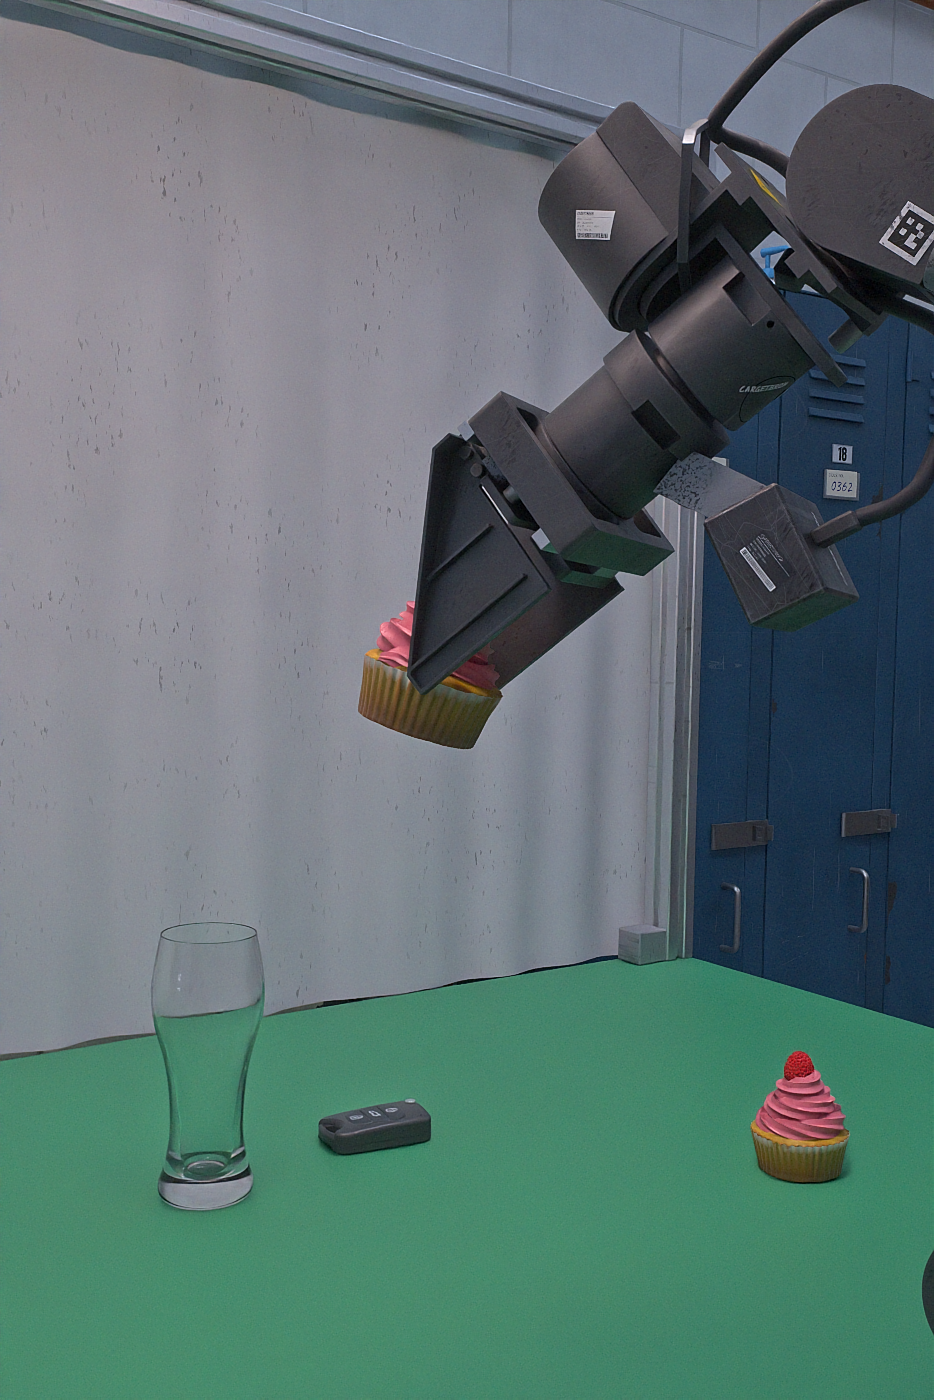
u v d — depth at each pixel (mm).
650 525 623
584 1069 1161
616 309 567
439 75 1311
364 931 1368
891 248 506
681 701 1528
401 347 1348
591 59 2537
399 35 2313
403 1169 943
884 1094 1115
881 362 2331
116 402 1197
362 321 1328
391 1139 978
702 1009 1351
